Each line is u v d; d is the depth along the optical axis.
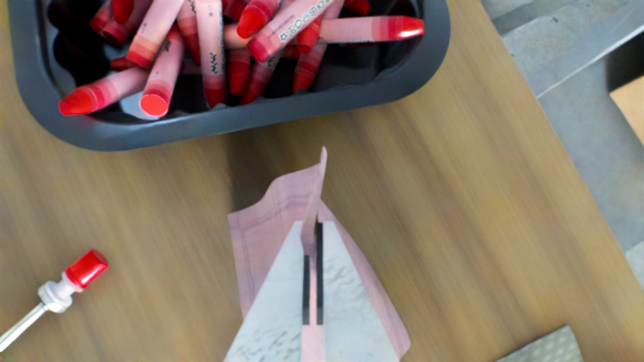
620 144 1.010
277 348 0.109
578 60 0.776
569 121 1.005
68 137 0.231
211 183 0.293
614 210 0.983
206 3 0.242
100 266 0.264
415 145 0.312
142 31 0.245
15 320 0.268
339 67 0.315
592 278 0.311
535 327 0.301
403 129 0.313
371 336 0.112
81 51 0.272
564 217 0.316
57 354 0.267
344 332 0.113
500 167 0.316
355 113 0.311
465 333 0.295
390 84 0.254
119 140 0.234
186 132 0.238
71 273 0.260
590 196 0.320
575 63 0.785
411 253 0.300
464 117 0.319
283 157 0.301
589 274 0.311
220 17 0.251
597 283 0.311
